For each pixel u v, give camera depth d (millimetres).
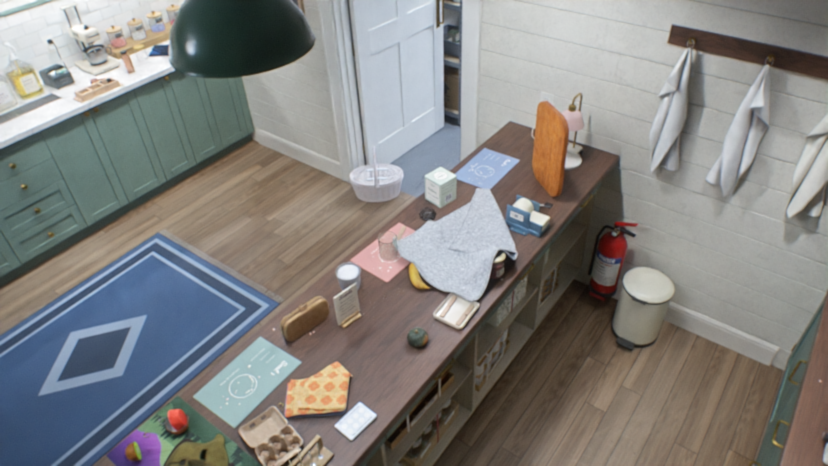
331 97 3936
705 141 2554
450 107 4963
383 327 2066
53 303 3489
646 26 2444
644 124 2689
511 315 2721
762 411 2762
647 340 3053
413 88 4397
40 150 3466
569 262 3422
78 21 3919
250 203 4201
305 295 2200
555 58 2787
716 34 2277
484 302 2140
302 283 3554
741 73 2312
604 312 3287
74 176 3706
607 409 2810
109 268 3715
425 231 2436
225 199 4250
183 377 3041
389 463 2179
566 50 2729
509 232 2438
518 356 3076
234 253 3789
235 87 4473
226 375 1925
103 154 3804
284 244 3840
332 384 1857
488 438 2718
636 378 2940
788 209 2434
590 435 2708
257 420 1772
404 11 3963
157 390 2983
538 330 3206
